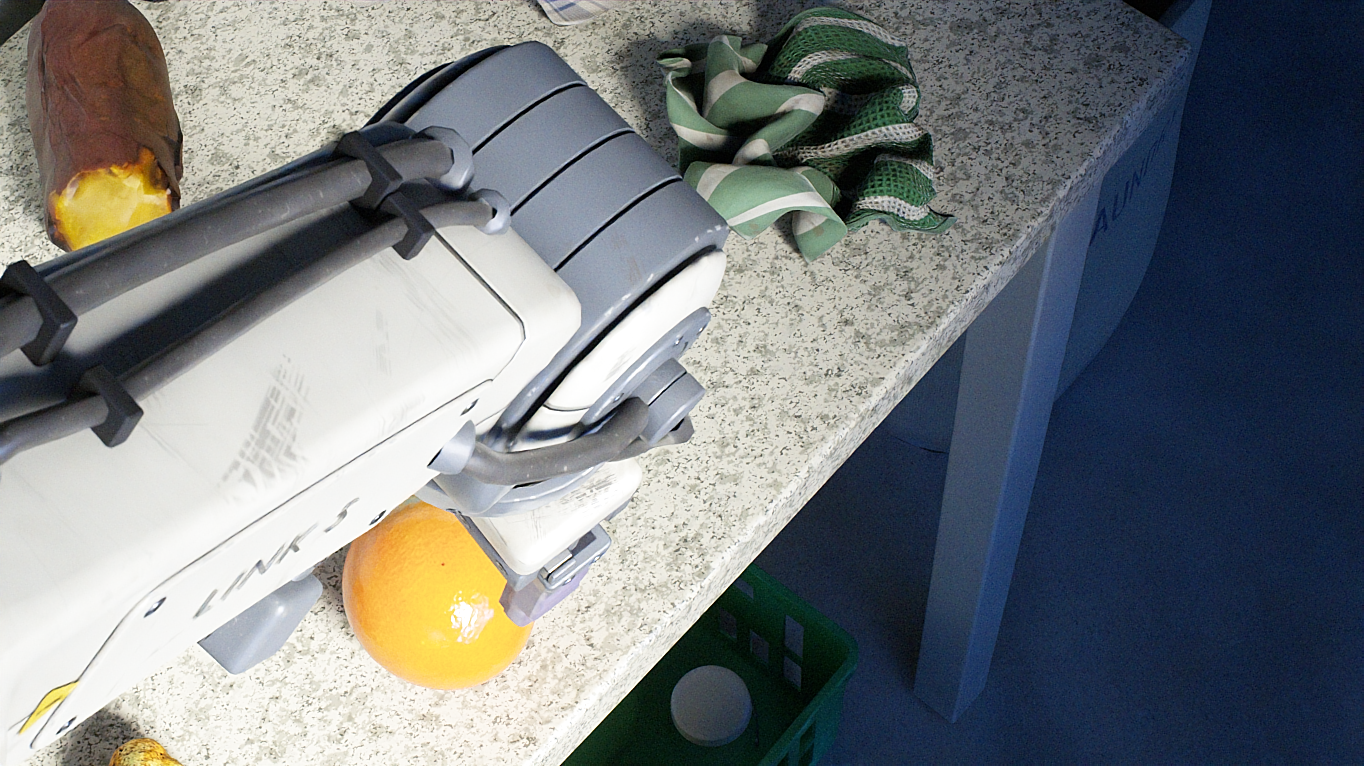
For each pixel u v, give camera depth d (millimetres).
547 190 364
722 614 1714
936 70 894
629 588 805
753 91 864
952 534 1338
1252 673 1594
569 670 793
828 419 823
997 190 858
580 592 808
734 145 878
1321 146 1812
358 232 315
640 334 365
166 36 991
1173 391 1727
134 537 255
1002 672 1639
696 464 825
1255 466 1678
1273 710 1575
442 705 796
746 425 829
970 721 1625
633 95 919
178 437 271
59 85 916
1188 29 1369
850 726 1644
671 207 370
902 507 1727
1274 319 1739
